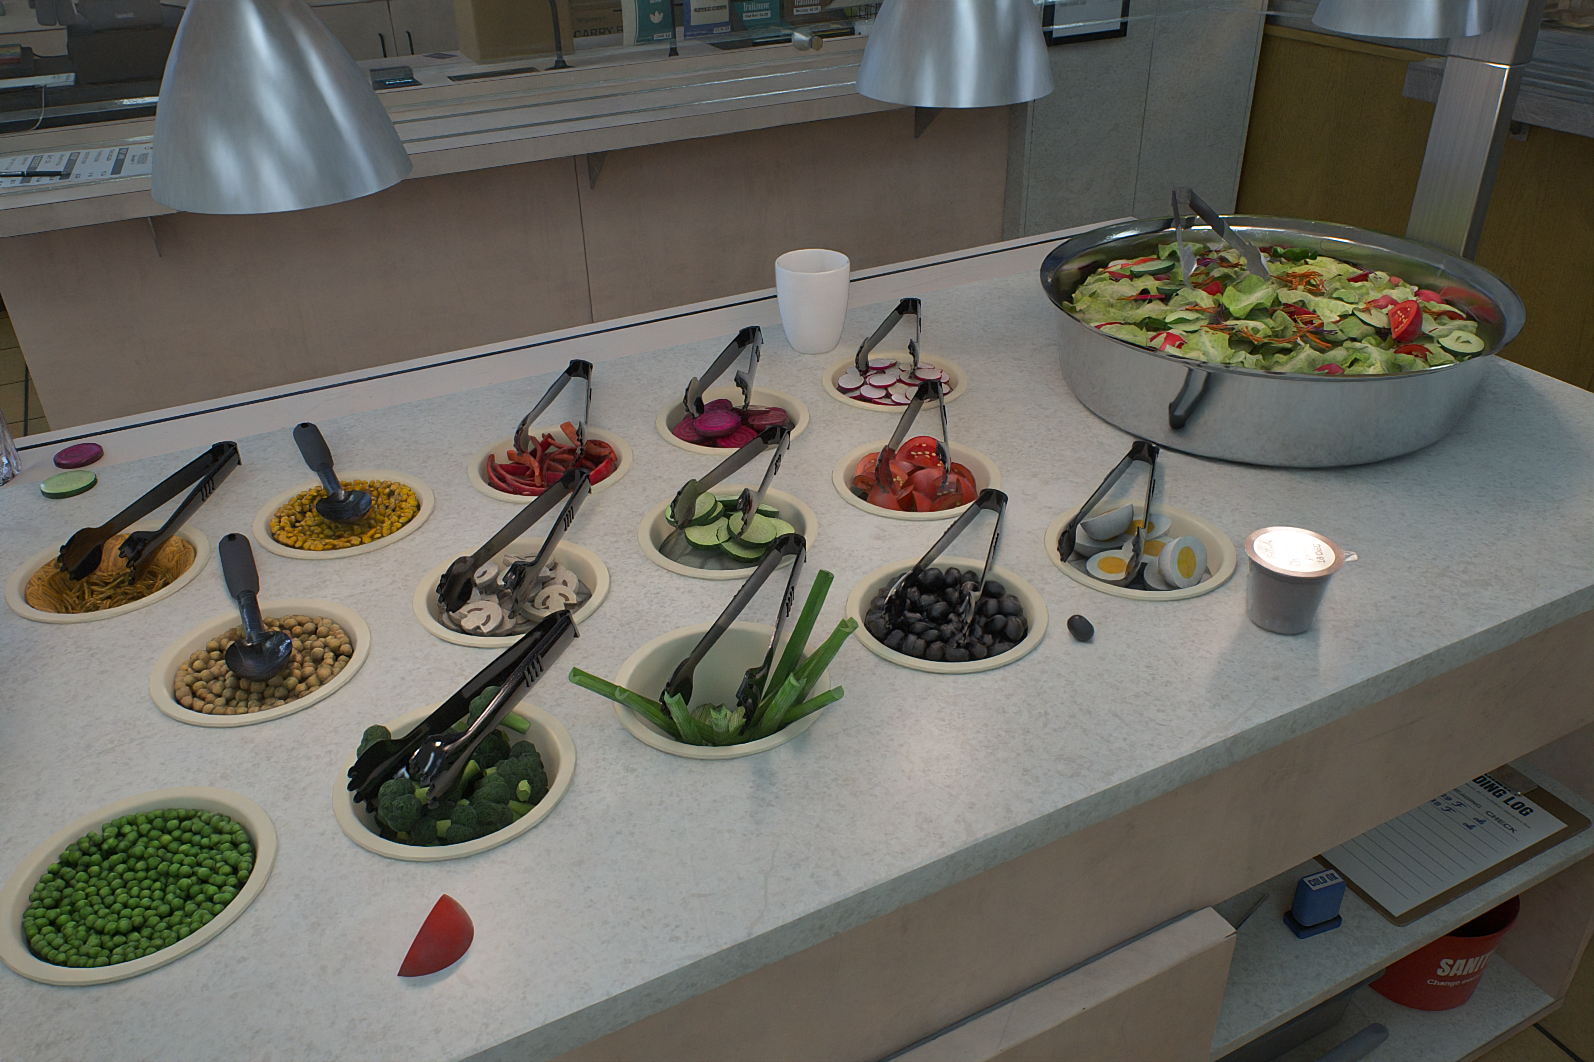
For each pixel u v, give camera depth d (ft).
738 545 3.627
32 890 2.586
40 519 3.875
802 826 2.678
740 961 2.440
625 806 2.741
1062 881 2.961
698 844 2.639
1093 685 3.070
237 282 8.629
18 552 3.709
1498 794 4.700
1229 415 3.891
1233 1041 3.838
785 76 10.002
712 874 2.566
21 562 3.661
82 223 7.461
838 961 2.693
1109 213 11.675
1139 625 3.281
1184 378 3.893
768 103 9.188
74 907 2.556
